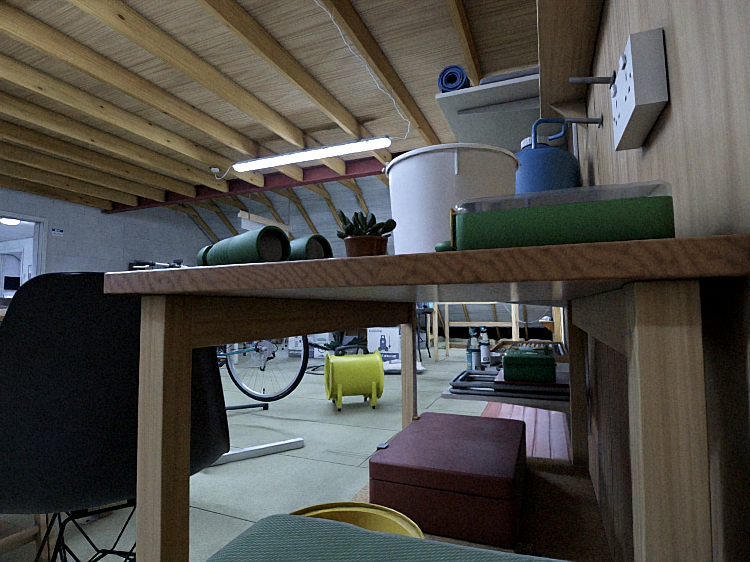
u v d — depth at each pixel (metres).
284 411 2.978
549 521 0.885
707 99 0.340
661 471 0.295
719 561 0.344
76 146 4.270
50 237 5.806
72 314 0.608
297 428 2.551
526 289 0.448
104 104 3.367
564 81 1.086
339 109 3.464
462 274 0.333
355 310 1.022
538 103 1.551
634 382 0.316
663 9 0.440
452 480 0.832
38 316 0.592
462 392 1.462
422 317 9.330
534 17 2.449
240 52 2.770
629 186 0.661
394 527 0.703
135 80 2.992
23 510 0.648
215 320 0.587
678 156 0.420
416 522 0.854
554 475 1.130
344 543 0.199
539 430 2.170
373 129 4.013
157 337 0.496
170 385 0.497
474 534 0.808
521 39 2.657
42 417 0.612
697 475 0.286
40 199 5.698
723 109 0.311
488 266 0.325
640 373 0.304
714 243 0.269
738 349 0.303
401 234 0.894
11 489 0.619
